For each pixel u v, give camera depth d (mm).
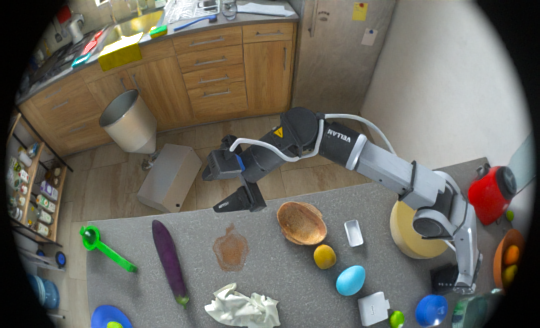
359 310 467
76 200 1532
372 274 510
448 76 841
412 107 1201
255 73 1486
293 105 1725
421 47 969
